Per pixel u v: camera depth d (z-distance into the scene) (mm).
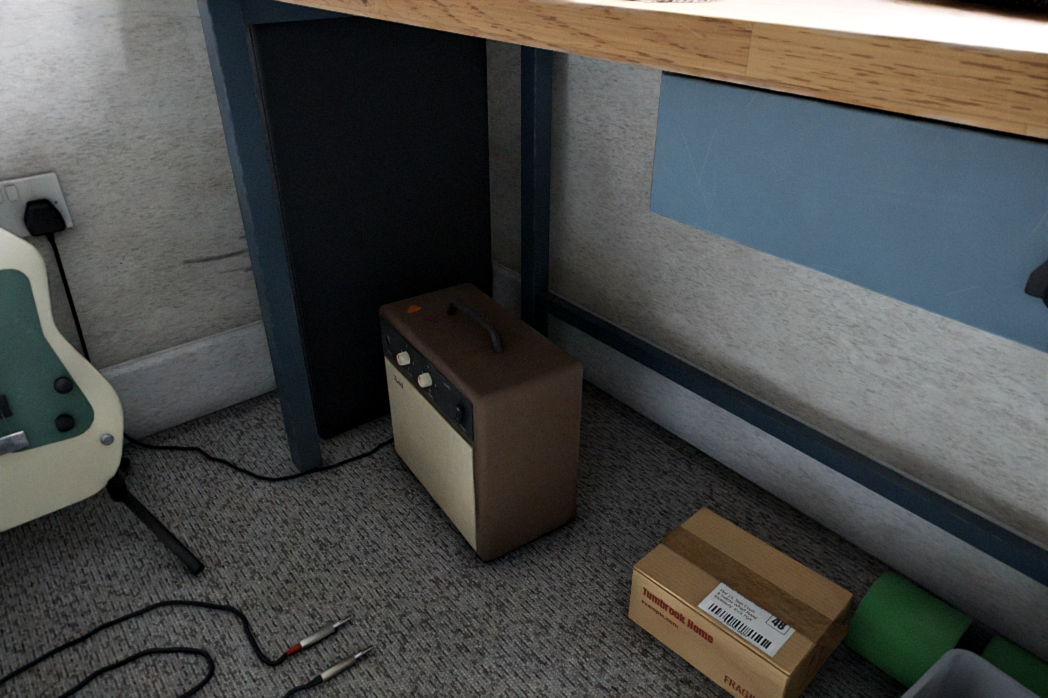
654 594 928
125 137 1136
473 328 1070
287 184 1087
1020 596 925
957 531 893
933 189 285
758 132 337
